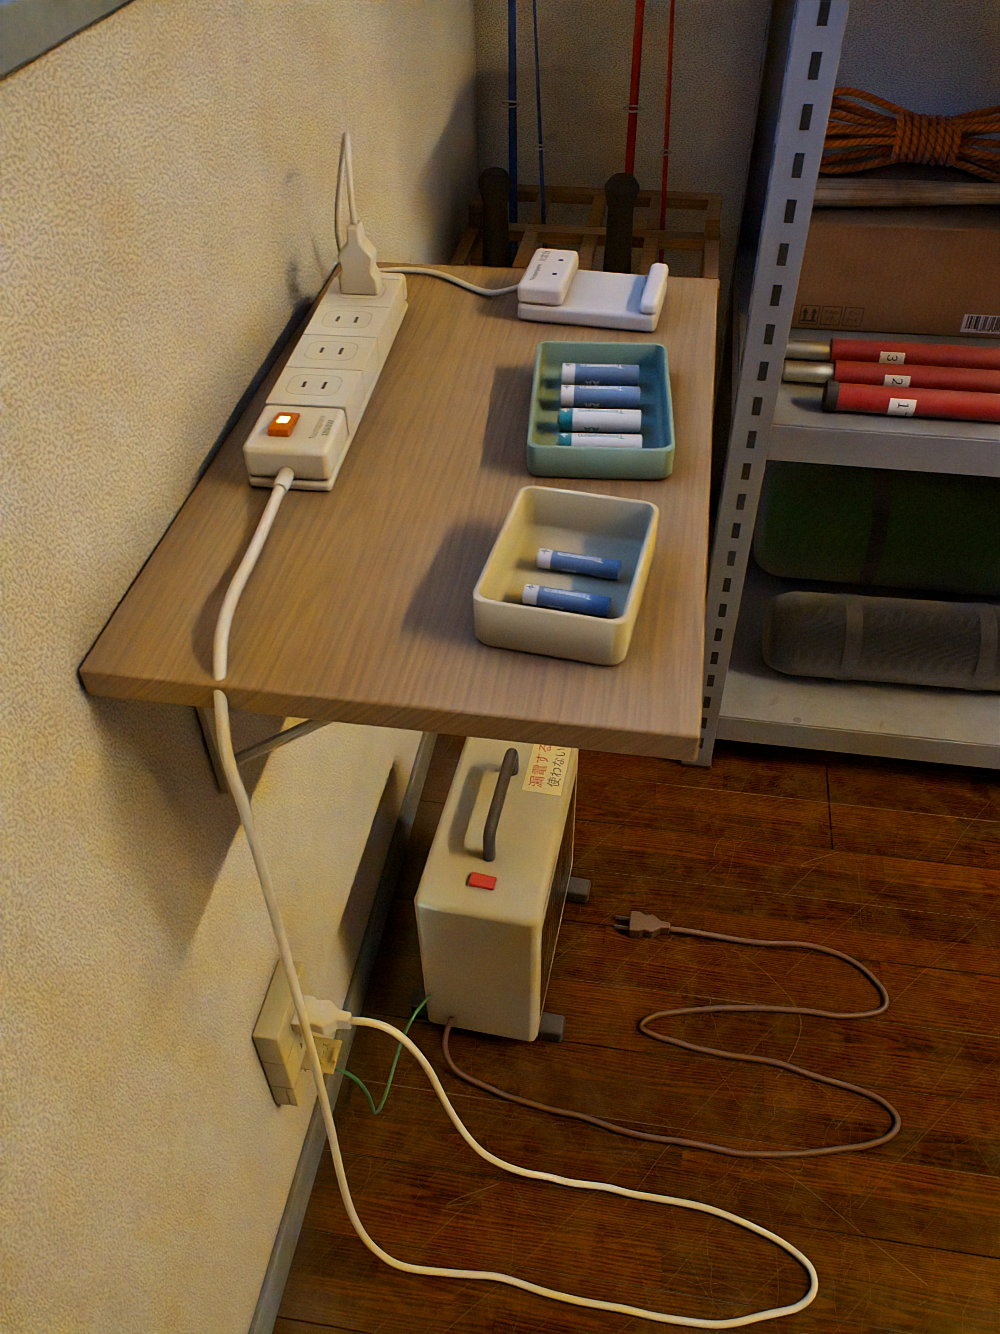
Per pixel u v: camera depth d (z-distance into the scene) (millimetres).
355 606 550
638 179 1378
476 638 532
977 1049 1150
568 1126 1097
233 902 773
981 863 1324
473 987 1082
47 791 508
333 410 637
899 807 1388
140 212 540
